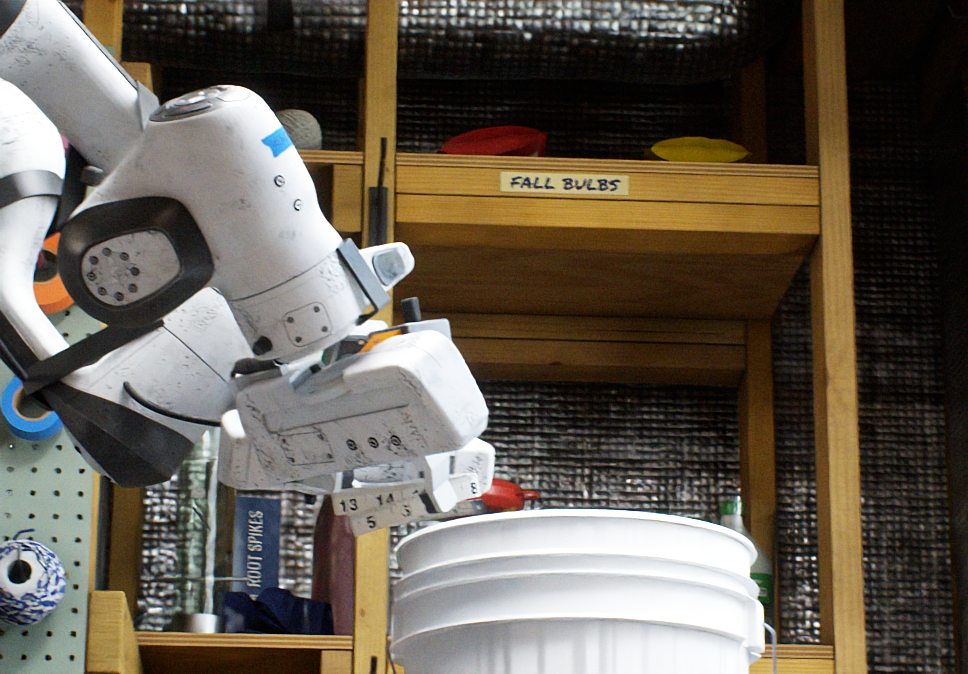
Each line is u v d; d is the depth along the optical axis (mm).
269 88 4417
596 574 2219
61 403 2111
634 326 4065
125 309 1860
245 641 3291
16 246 2161
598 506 4252
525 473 4257
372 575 3324
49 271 3082
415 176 3480
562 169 3499
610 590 2220
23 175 2156
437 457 1888
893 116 4477
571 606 2215
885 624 4224
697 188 3502
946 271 4349
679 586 2243
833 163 3524
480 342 4041
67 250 1865
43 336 2135
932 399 4338
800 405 4319
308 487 1989
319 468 1937
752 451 4019
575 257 3819
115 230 1842
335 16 3734
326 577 3635
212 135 1825
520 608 2222
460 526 2268
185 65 3809
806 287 4378
